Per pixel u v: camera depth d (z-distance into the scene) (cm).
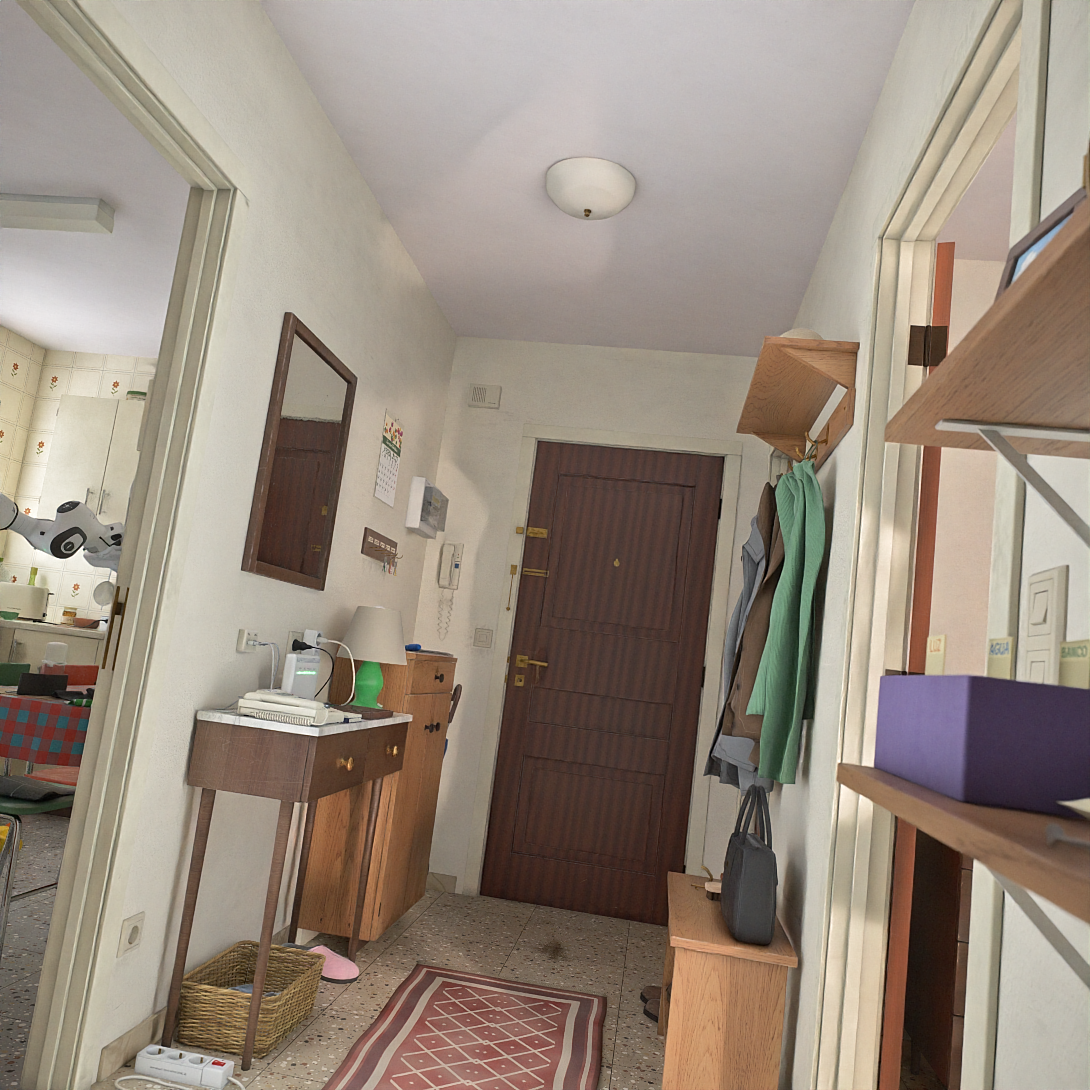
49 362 530.4
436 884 384.4
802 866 213.1
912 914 258.4
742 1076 197.0
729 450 395.3
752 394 251.2
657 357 407.5
